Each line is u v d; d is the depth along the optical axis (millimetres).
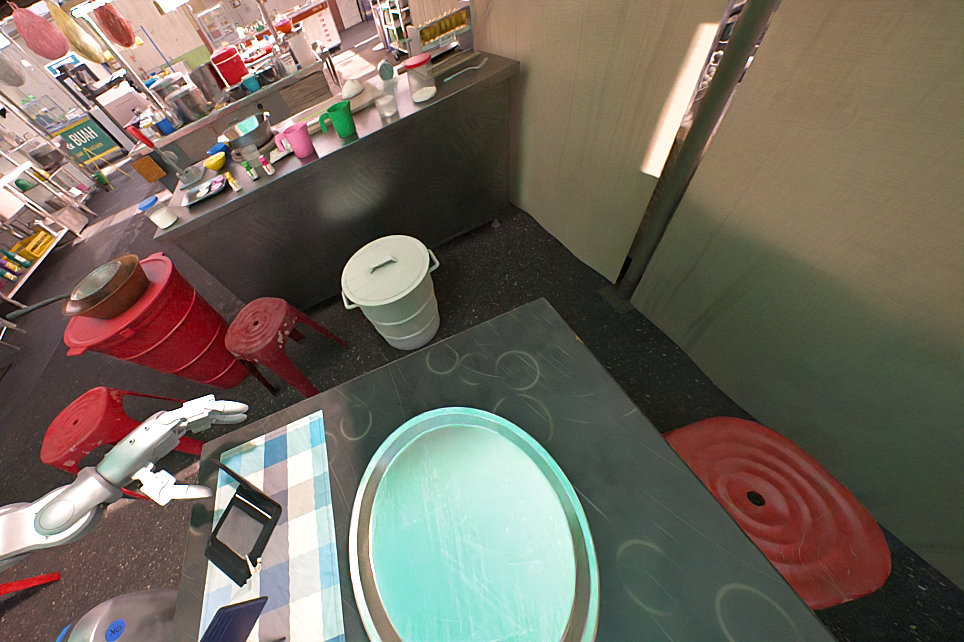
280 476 504
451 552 378
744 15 590
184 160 2518
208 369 1442
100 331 1103
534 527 369
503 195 1578
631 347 1156
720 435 592
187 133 2365
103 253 3427
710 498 342
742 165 681
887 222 522
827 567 464
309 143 1162
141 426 369
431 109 1142
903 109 460
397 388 538
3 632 1215
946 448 576
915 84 442
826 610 692
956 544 615
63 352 2385
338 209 1336
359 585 364
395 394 533
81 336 1123
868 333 597
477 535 380
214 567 451
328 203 1302
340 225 1395
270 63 2513
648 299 1126
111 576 1221
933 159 457
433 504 414
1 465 1812
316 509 457
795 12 526
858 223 554
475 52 1297
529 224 1710
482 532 381
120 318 1117
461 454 441
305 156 1180
